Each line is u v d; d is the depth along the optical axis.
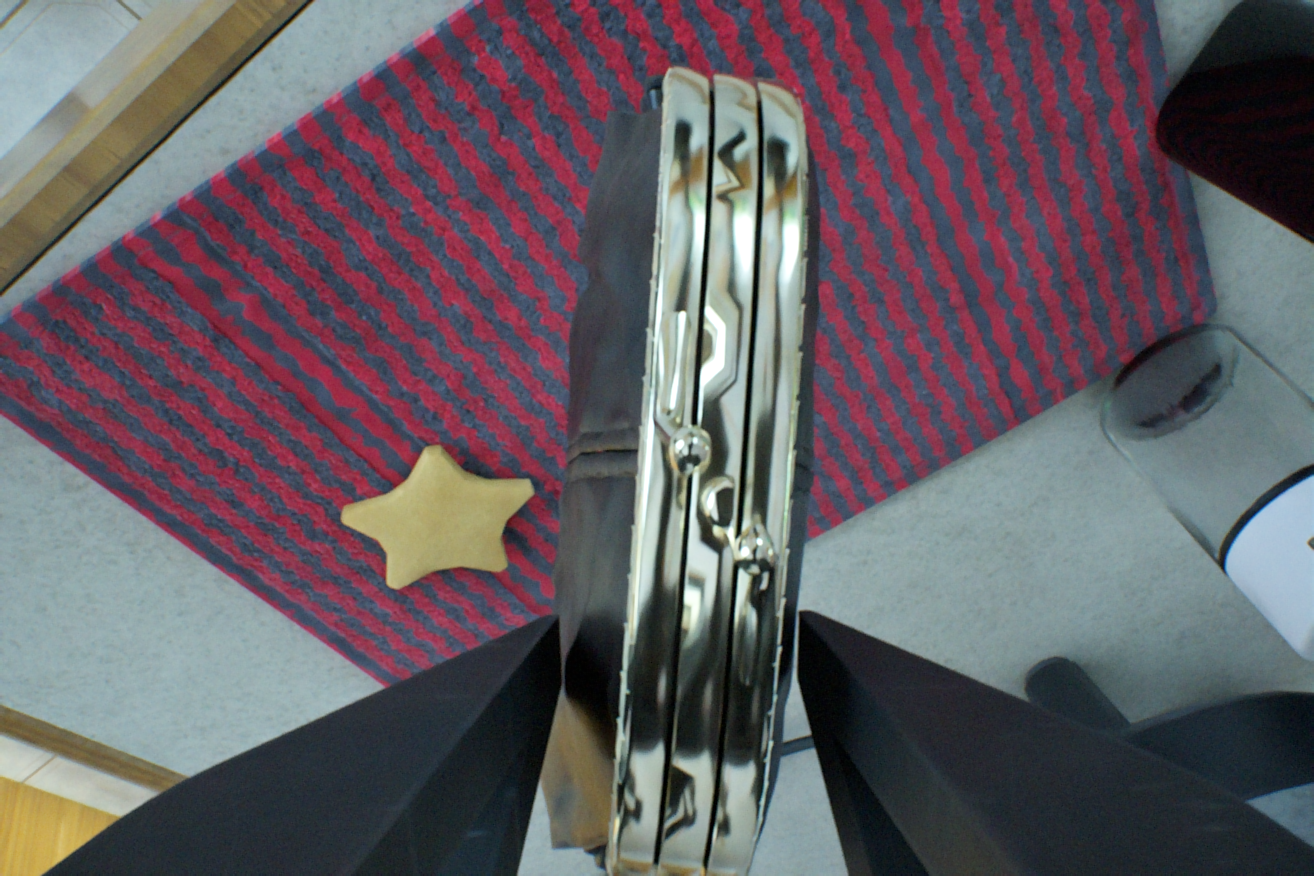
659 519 0.108
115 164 0.291
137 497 0.352
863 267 0.367
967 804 0.084
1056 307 0.400
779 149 0.116
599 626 0.133
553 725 0.153
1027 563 0.498
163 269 0.308
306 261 0.316
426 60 0.290
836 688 0.123
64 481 0.347
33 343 0.312
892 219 0.358
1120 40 0.339
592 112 0.310
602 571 0.131
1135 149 0.365
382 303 0.331
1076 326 0.408
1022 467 0.456
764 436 0.109
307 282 0.320
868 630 0.500
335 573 0.392
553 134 0.311
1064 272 0.391
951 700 0.106
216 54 0.281
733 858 0.117
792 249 0.111
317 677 0.429
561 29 0.294
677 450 0.099
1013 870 0.075
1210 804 0.082
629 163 0.142
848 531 0.454
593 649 0.134
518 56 0.295
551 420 0.374
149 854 0.077
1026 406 0.428
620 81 0.307
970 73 0.333
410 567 0.390
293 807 0.085
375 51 0.290
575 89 0.305
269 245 0.311
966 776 0.089
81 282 0.304
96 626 0.386
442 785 0.094
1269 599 0.373
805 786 0.568
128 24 1.126
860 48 0.319
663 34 0.302
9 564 0.361
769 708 0.111
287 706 0.435
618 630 0.126
